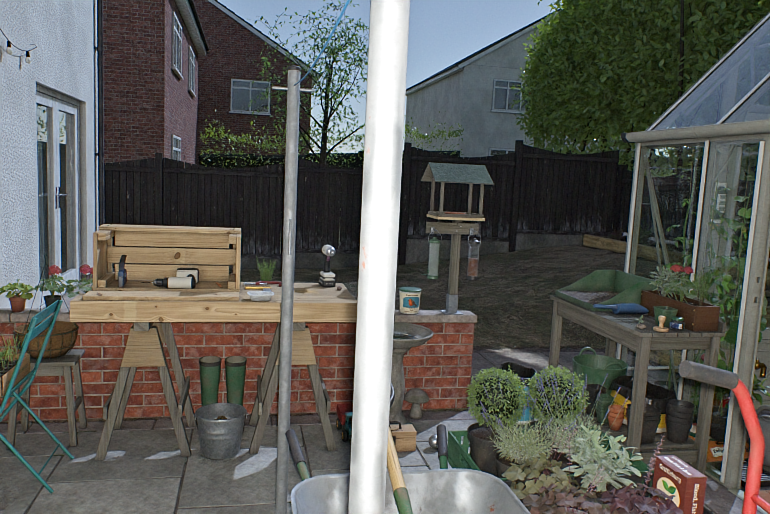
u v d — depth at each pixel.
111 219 9.803
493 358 5.857
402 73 0.690
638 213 4.131
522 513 1.745
